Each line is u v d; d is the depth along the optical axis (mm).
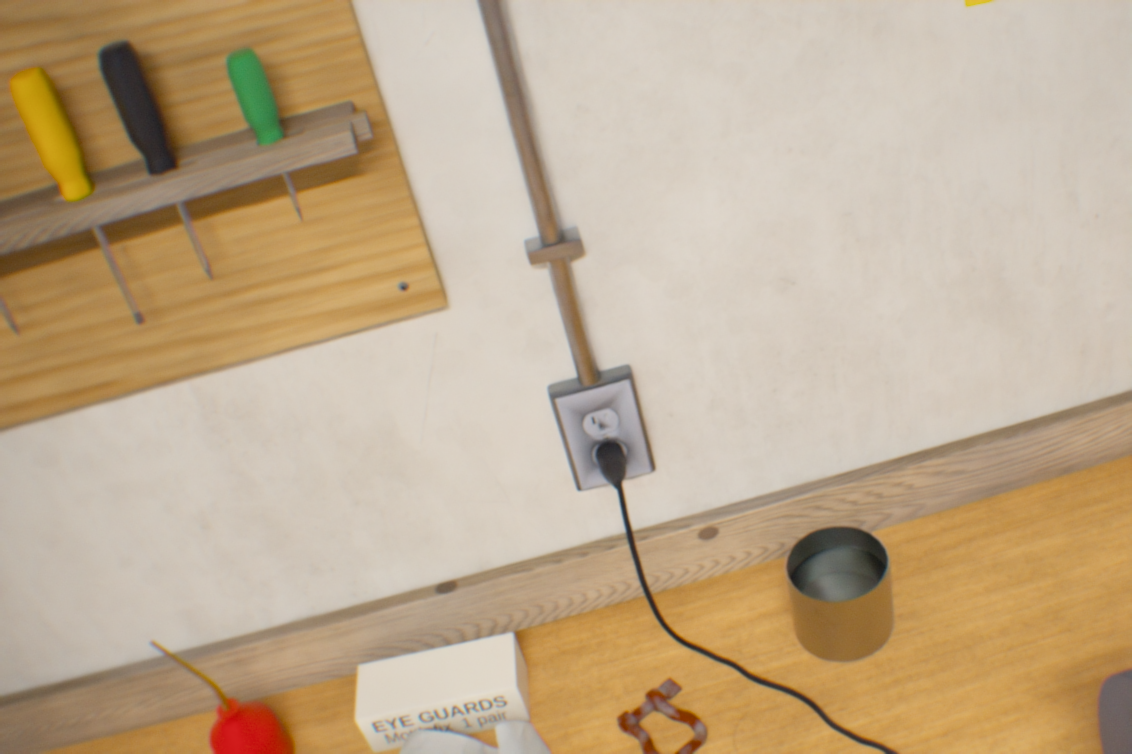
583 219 1034
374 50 906
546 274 1056
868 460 1275
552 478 1189
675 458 1211
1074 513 1282
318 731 1194
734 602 1256
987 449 1274
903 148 1067
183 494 1096
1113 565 1217
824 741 1106
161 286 952
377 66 914
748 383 1178
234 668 1203
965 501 1311
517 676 1157
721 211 1061
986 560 1249
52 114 807
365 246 977
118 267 895
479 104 952
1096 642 1145
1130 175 1142
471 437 1137
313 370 1055
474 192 995
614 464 1129
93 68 838
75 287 932
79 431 1031
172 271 947
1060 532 1264
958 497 1305
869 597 1126
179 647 1202
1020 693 1113
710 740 1125
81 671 1190
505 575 1221
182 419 1050
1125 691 873
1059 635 1159
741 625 1230
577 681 1203
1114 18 1039
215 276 959
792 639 1206
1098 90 1079
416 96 936
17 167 864
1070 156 1113
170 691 1202
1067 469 1322
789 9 967
